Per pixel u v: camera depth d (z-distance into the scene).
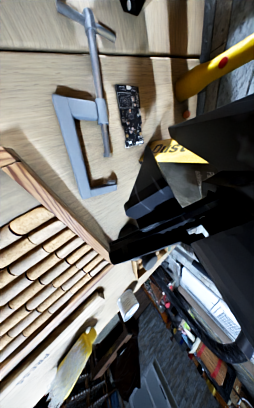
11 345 0.167
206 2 0.191
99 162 0.168
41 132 0.119
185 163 0.131
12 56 0.093
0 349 0.157
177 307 0.476
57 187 0.146
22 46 0.095
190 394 2.211
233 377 1.116
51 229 0.142
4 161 0.095
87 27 0.105
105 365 1.859
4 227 0.120
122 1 0.119
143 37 0.146
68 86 0.120
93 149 0.157
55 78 0.112
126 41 0.137
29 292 0.154
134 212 0.055
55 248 0.155
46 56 0.104
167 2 0.149
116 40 0.131
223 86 0.225
